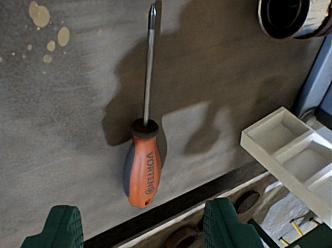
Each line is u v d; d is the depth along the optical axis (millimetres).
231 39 213
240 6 199
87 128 195
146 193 231
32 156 186
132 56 179
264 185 2077
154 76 197
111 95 188
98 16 153
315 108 333
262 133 316
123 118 206
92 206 249
